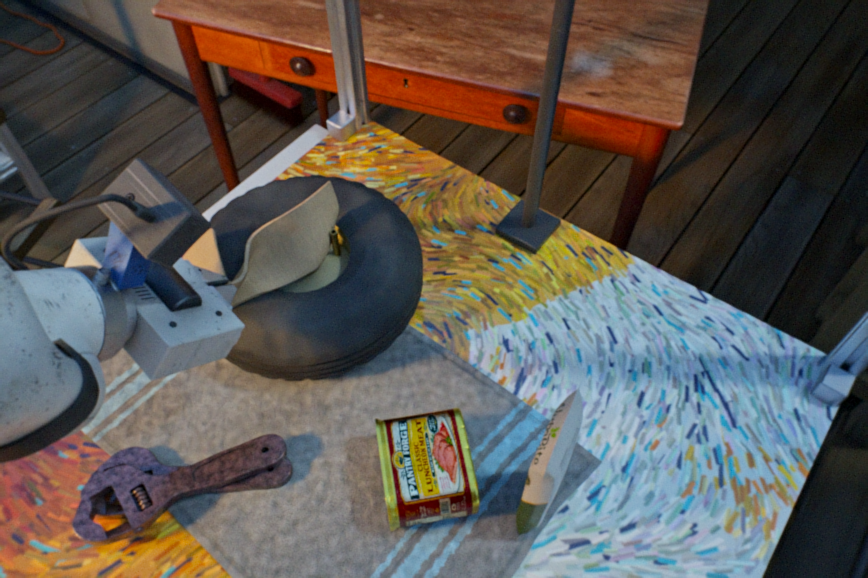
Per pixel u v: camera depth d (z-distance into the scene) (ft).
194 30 4.554
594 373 2.508
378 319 2.346
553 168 7.021
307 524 2.182
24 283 1.605
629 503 2.234
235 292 2.211
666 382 2.487
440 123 7.417
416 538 2.156
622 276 2.762
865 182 6.900
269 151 7.162
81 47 8.156
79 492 2.256
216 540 2.154
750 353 2.557
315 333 2.279
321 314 2.309
